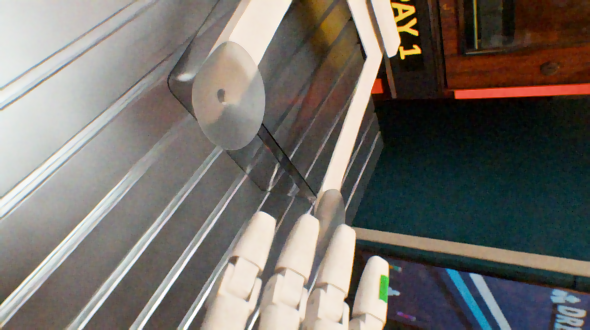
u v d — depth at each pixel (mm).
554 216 1023
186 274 381
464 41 702
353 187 740
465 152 1298
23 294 263
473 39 720
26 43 252
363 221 1225
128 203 322
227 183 425
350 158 709
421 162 1332
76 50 291
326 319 147
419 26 693
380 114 1619
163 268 357
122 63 310
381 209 1237
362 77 512
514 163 1196
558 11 862
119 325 322
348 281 165
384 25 525
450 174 1249
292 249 158
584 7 840
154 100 338
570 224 993
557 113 1290
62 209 277
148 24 329
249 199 460
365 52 522
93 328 302
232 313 126
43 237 267
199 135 386
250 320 484
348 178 706
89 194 293
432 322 1321
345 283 163
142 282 338
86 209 292
